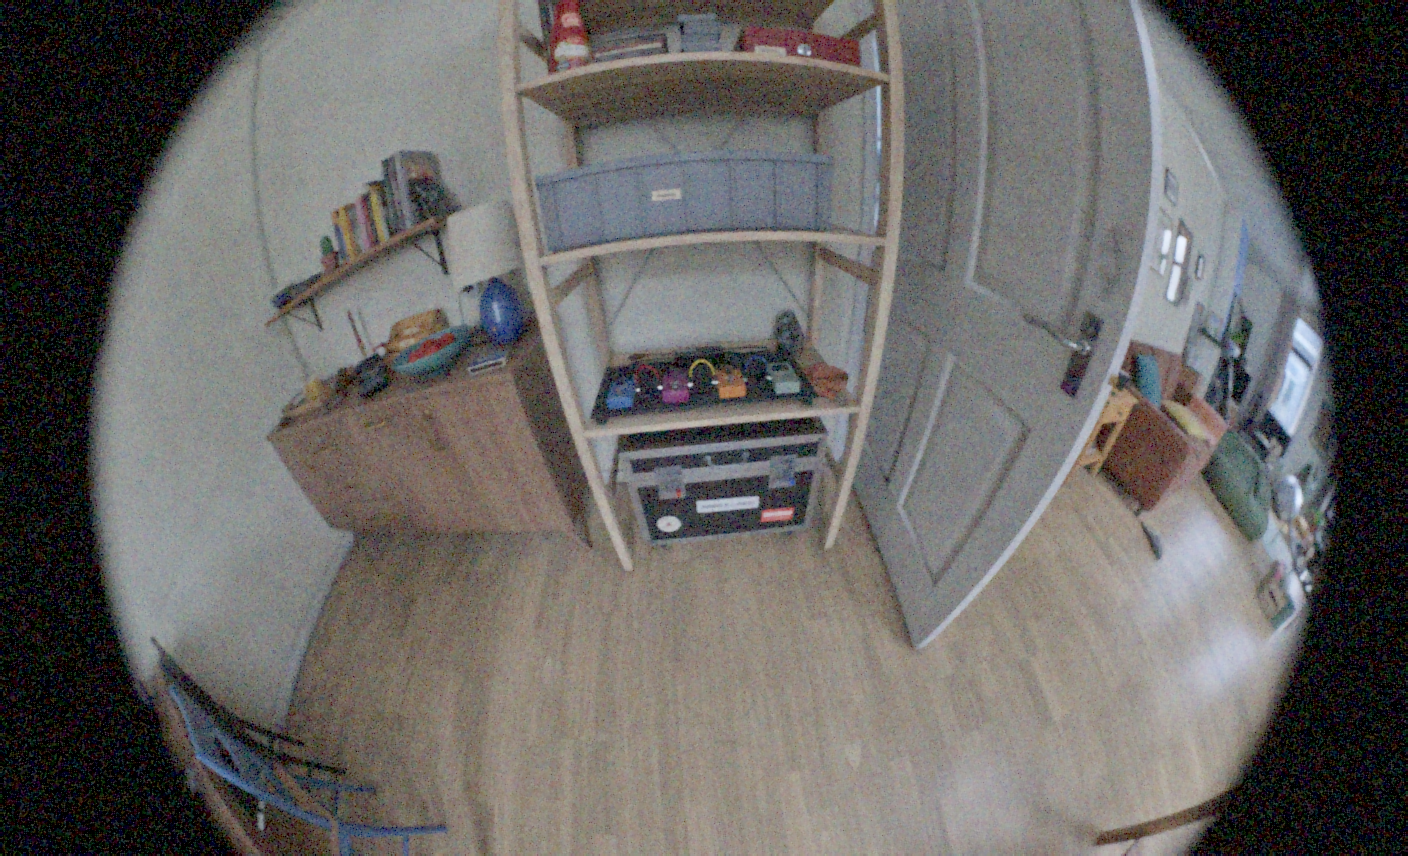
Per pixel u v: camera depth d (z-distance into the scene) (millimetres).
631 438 1033
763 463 1053
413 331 1003
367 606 1048
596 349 1263
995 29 210
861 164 902
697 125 816
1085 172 240
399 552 1309
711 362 1063
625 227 625
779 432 1017
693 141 849
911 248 872
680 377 940
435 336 955
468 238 718
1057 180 306
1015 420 577
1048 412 470
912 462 1025
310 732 484
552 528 1188
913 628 973
